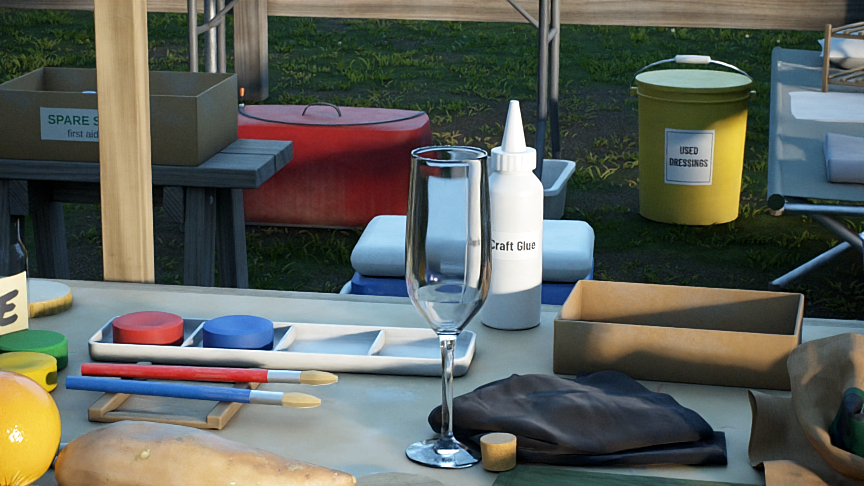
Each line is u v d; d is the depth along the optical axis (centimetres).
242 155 369.2
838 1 662.0
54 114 361.0
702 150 505.7
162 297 177.1
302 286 449.9
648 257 478.1
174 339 159.8
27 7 712.0
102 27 182.0
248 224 508.5
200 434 124.7
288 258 475.2
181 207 361.0
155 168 359.8
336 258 470.4
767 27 668.1
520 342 164.0
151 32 867.3
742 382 152.3
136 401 148.4
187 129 357.3
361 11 691.1
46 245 390.5
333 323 169.2
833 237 499.4
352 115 510.9
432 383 153.0
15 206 366.6
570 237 345.8
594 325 153.9
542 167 484.6
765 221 516.5
